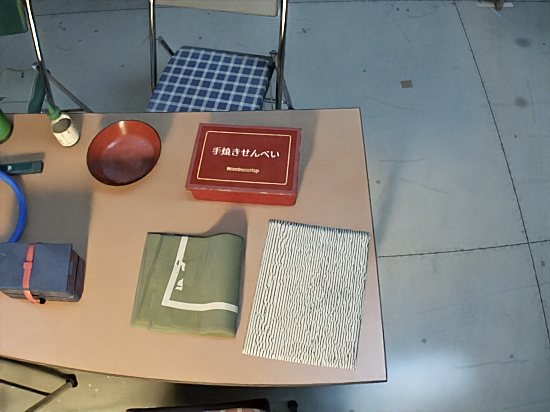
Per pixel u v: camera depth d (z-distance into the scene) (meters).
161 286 0.850
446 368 1.322
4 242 0.817
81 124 1.105
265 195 0.926
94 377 1.299
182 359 0.764
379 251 1.599
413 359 1.350
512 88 2.053
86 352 0.761
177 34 2.308
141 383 1.299
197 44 2.260
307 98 2.040
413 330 1.413
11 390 1.234
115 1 2.489
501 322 1.406
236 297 0.821
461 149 1.858
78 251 0.896
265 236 0.924
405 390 1.285
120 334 0.789
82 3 2.490
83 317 0.806
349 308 0.826
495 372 1.297
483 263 1.549
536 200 1.694
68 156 1.045
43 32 2.351
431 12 2.381
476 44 2.232
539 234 1.603
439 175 1.786
